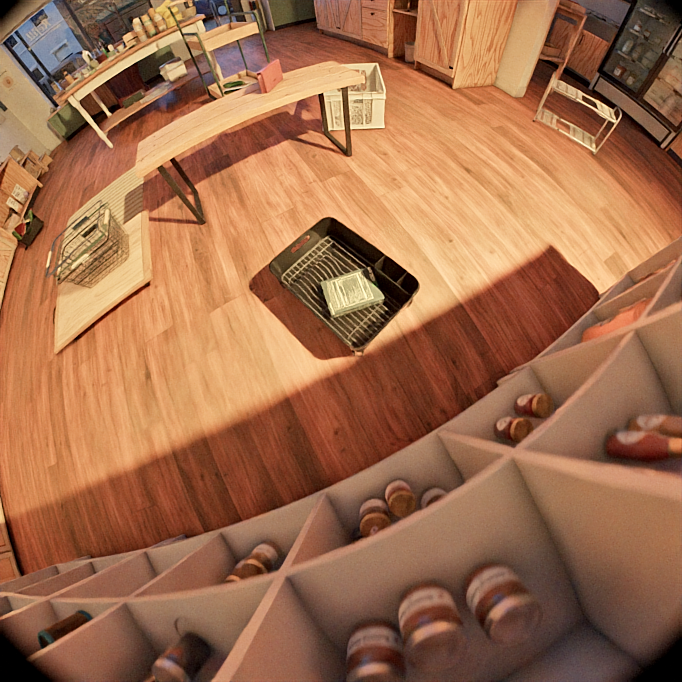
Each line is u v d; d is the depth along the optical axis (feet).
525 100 4.919
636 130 4.740
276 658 0.425
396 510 1.588
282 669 0.400
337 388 2.900
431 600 0.625
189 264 3.667
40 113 6.283
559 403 1.899
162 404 2.977
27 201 5.736
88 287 3.286
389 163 4.031
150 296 3.556
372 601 0.743
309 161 4.201
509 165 3.917
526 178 3.789
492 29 3.497
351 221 3.641
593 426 0.879
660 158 4.214
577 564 0.571
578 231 3.352
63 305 3.337
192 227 3.934
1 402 3.199
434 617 0.548
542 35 3.121
